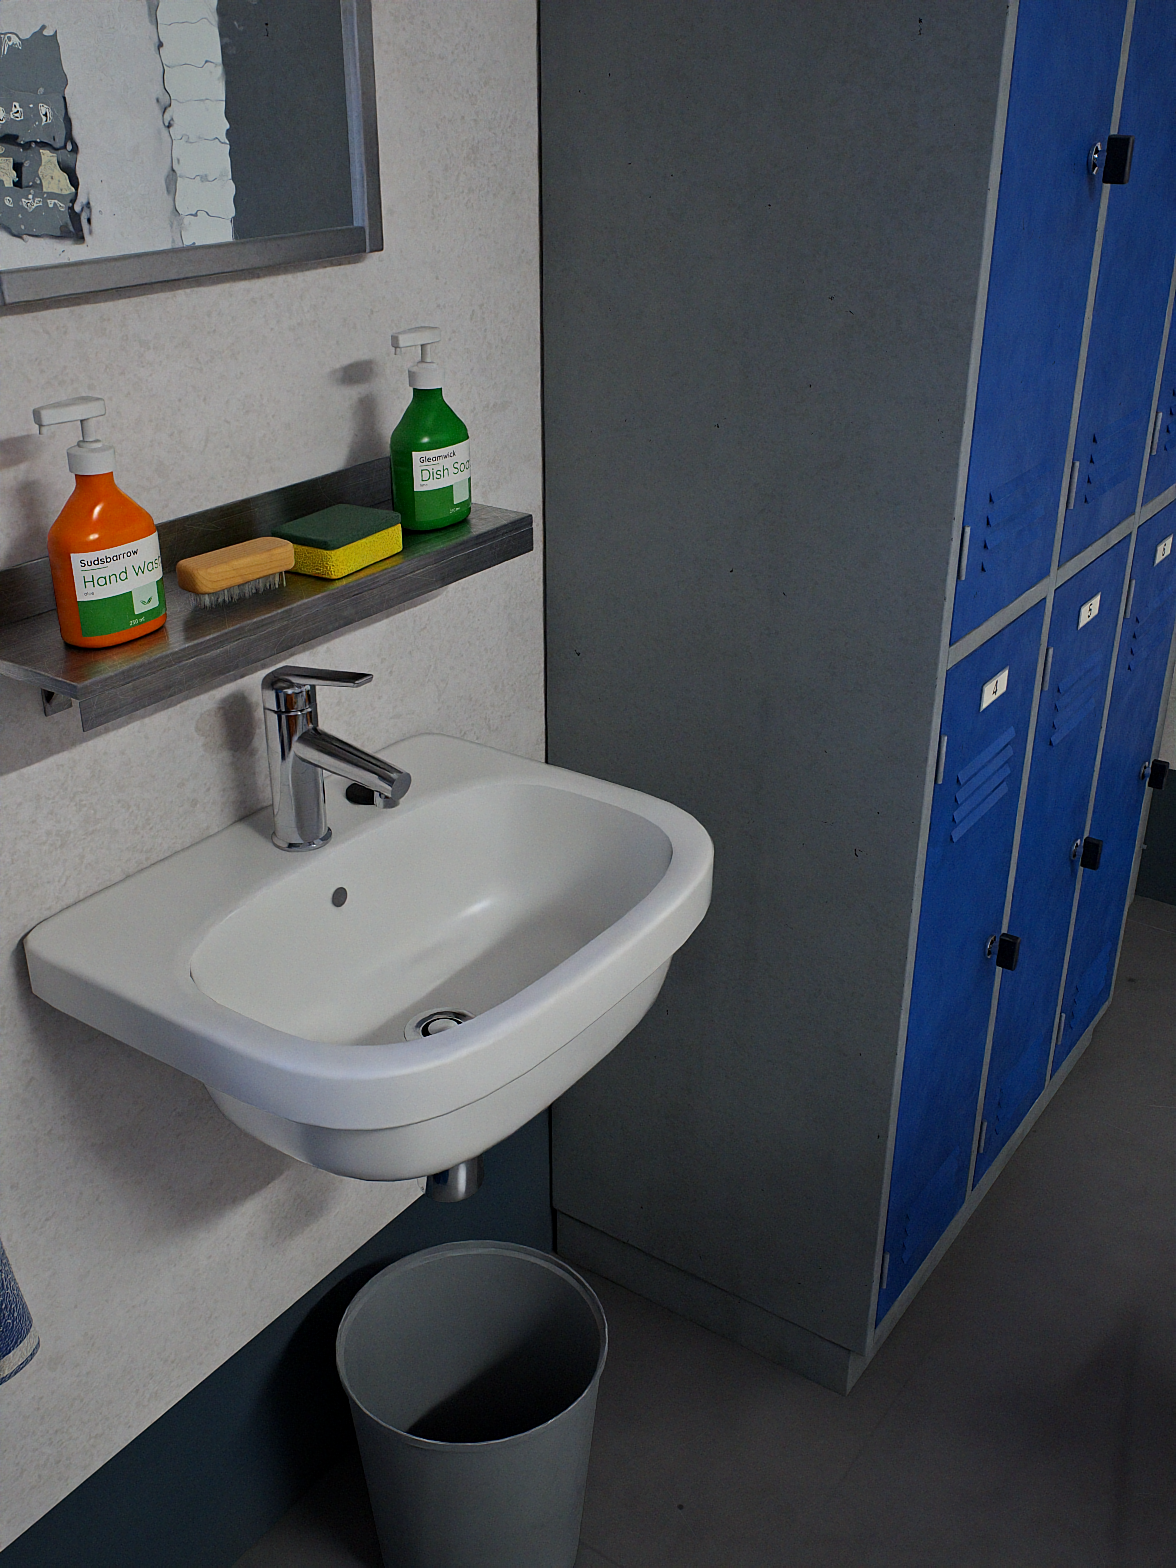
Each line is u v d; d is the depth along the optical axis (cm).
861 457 139.9
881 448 138.5
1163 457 190.3
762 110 133.7
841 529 143.7
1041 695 172.5
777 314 139.7
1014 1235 210.2
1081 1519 169.7
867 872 155.6
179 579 113.8
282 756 127.7
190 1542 157.3
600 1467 175.8
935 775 150.0
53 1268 131.9
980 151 124.5
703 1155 183.5
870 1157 168.7
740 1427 180.9
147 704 106.5
